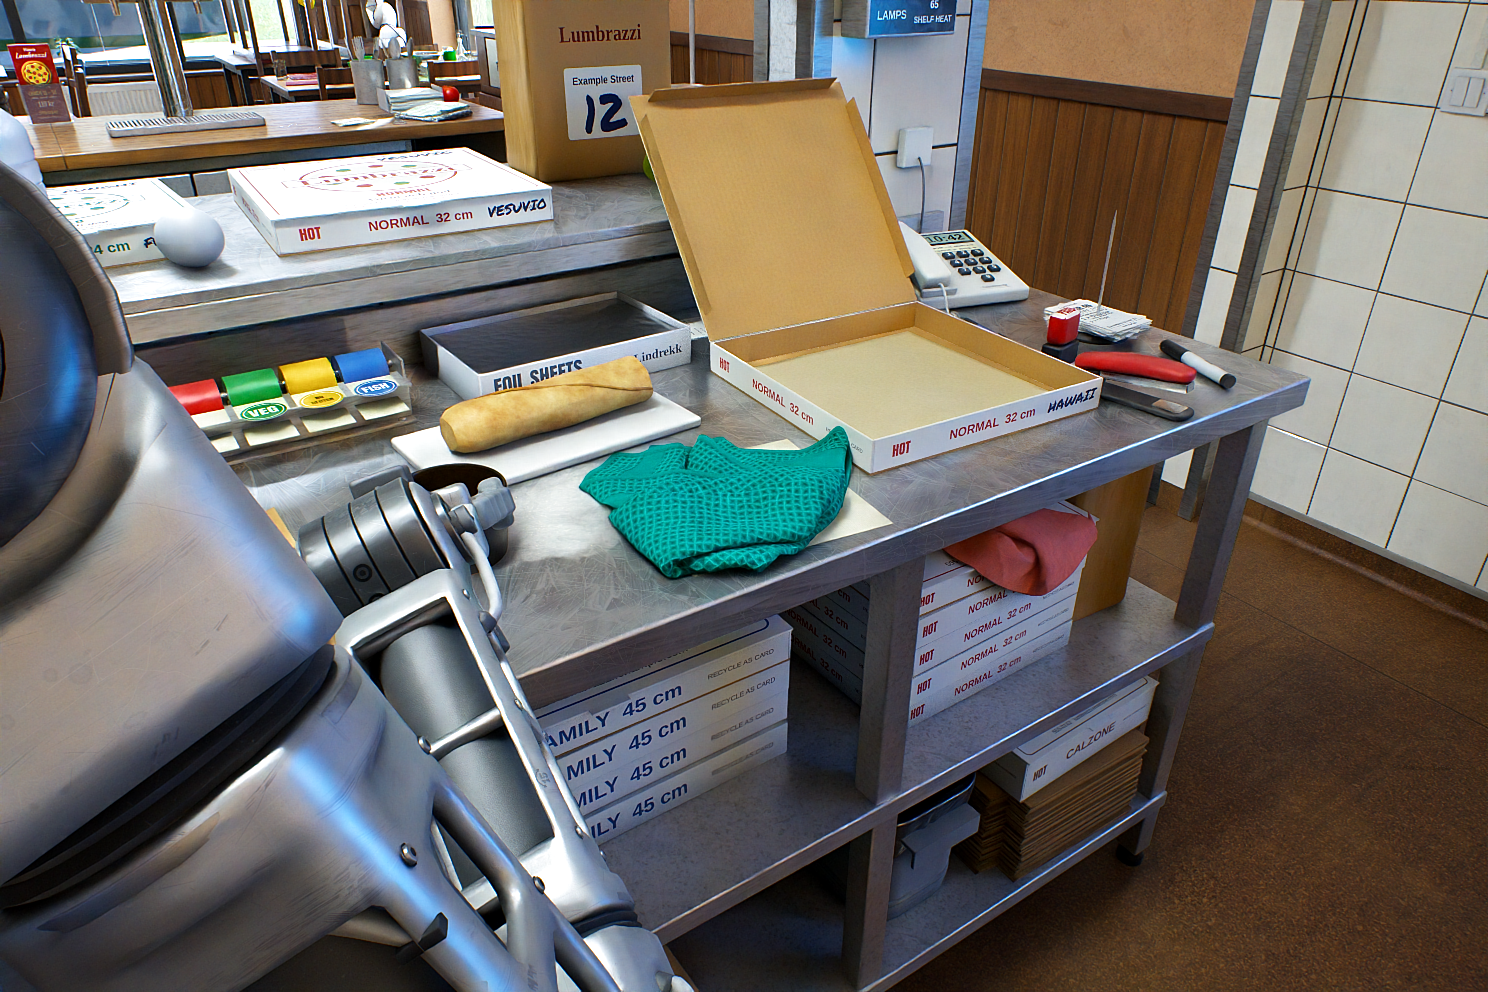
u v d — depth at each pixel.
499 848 0.284
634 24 1.466
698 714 1.119
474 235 1.224
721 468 0.992
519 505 0.969
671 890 1.057
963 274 1.529
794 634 1.401
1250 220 2.371
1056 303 1.527
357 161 1.416
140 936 0.199
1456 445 2.258
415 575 0.462
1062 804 1.470
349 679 0.239
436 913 0.227
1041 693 1.338
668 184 1.259
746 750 1.192
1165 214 2.704
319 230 1.146
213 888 0.201
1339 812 1.814
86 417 0.192
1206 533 1.404
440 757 0.411
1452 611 2.355
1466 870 1.700
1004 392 1.211
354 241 1.171
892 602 1.026
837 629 1.307
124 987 0.207
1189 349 1.352
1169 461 2.738
